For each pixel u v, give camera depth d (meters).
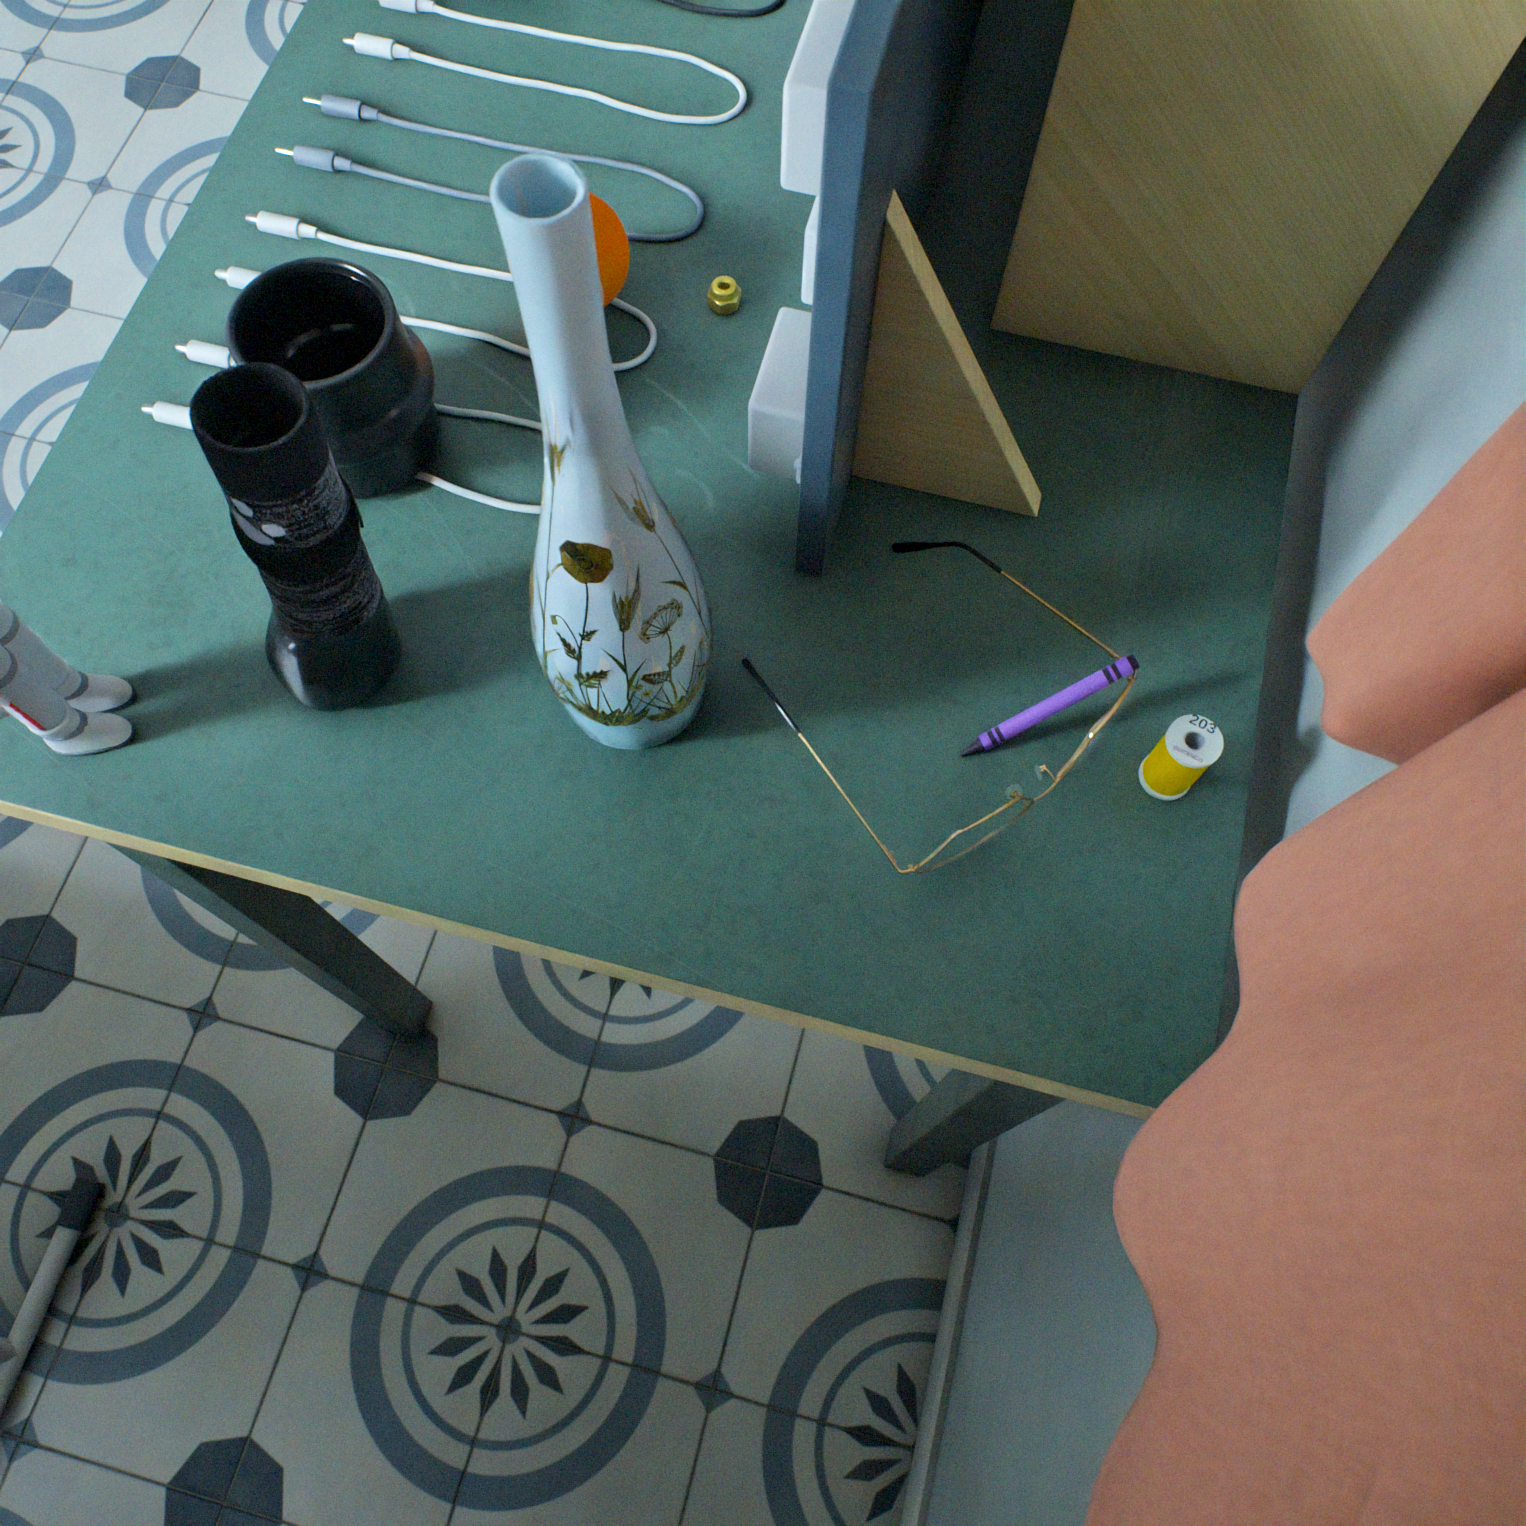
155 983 1.328
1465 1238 0.222
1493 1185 0.212
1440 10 0.492
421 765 0.608
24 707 0.555
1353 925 0.354
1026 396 0.693
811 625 0.638
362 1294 1.218
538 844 0.593
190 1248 1.232
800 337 0.582
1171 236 0.621
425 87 0.775
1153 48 0.536
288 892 0.911
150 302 0.711
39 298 1.664
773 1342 1.206
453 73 0.780
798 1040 1.313
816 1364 1.199
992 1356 0.987
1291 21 0.511
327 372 0.670
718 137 0.762
